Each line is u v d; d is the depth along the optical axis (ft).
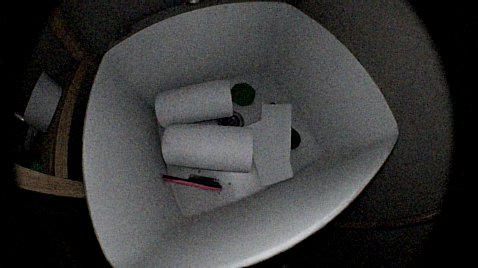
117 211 0.513
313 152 1.454
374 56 0.708
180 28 0.917
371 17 0.466
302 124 1.566
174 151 1.081
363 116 0.777
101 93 0.658
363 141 0.817
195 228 0.827
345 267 1.581
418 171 0.421
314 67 1.108
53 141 0.373
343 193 0.426
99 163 0.524
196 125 1.197
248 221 0.668
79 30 0.442
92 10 0.387
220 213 1.062
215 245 0.490
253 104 1.648
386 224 0.546
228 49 1.344
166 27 0.848
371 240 1.026
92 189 0.406
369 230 1.130
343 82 0.863
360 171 0.488
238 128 1.176
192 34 1.024
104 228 0.362
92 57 0.822
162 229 0.811
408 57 0.313
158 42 0.941
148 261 0.384
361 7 0.488
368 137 0.763
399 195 0.672
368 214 1.210
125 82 1.030
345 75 0.813
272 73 1.821
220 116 1.397
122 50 0.801
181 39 1.025
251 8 0.938
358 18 0.617
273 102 1.660
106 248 0.297
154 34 0.851
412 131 0.505
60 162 0.383
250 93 1.620
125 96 0.996
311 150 1.462
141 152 1.034
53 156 0.340
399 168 0.711
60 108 0.462
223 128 1.163
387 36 0.430
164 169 1.344
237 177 1.381
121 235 0.441
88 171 0.421
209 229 0.735
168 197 1.167
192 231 0.774
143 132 1.181
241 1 0.868
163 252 0.488
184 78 1.477
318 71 1.083
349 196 0.373
